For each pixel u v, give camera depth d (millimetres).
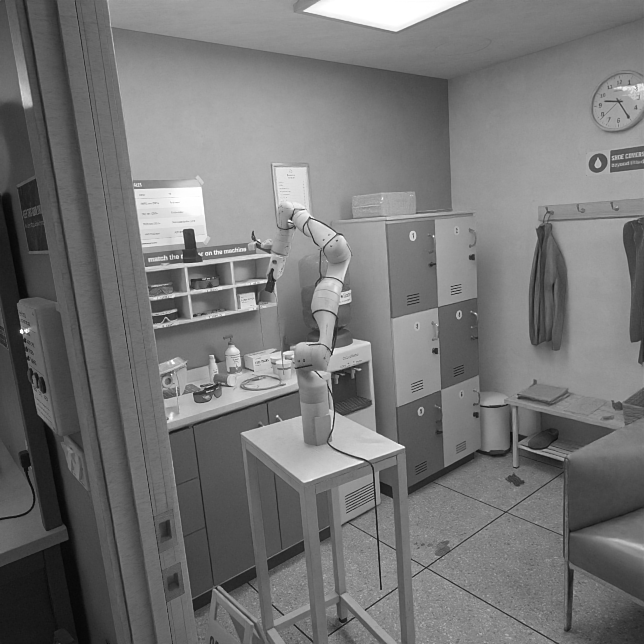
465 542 2663
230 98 2639
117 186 982
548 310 3230
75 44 904
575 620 2112
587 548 1916
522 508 2921
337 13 2235
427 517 2908
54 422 1069
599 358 3174
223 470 2284
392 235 2787
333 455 1644
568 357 3322
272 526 2479
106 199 972
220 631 1532
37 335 1040
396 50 2903
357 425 1867
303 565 2585
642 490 1981
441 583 2383
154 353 1066
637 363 3013
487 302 3706
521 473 3302
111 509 1035
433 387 3125
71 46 900
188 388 2515
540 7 2437
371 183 3287
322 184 3050
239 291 2769
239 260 2567
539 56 3128
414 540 2712
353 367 2882
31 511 1482
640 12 2611
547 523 2766
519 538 2660
